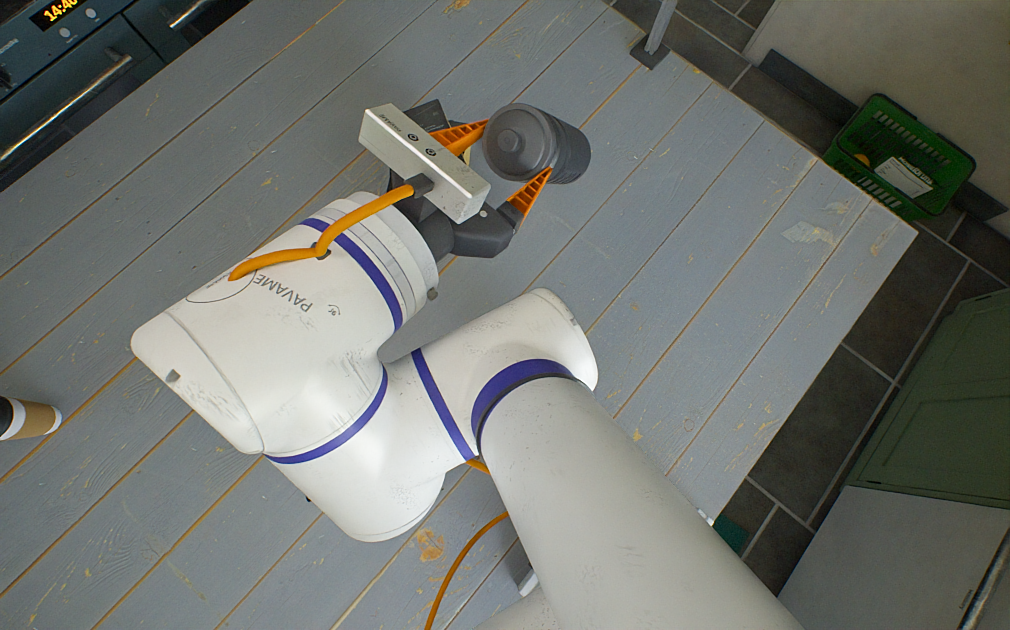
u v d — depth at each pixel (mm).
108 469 752
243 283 275
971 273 1806
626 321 845
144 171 873
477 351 358
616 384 818
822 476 1605
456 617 724
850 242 900
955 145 1656
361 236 307
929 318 1756
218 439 769
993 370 1333
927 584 1057
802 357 843
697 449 798
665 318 849
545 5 999
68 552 722
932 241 1831
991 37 1431
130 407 775
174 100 910
